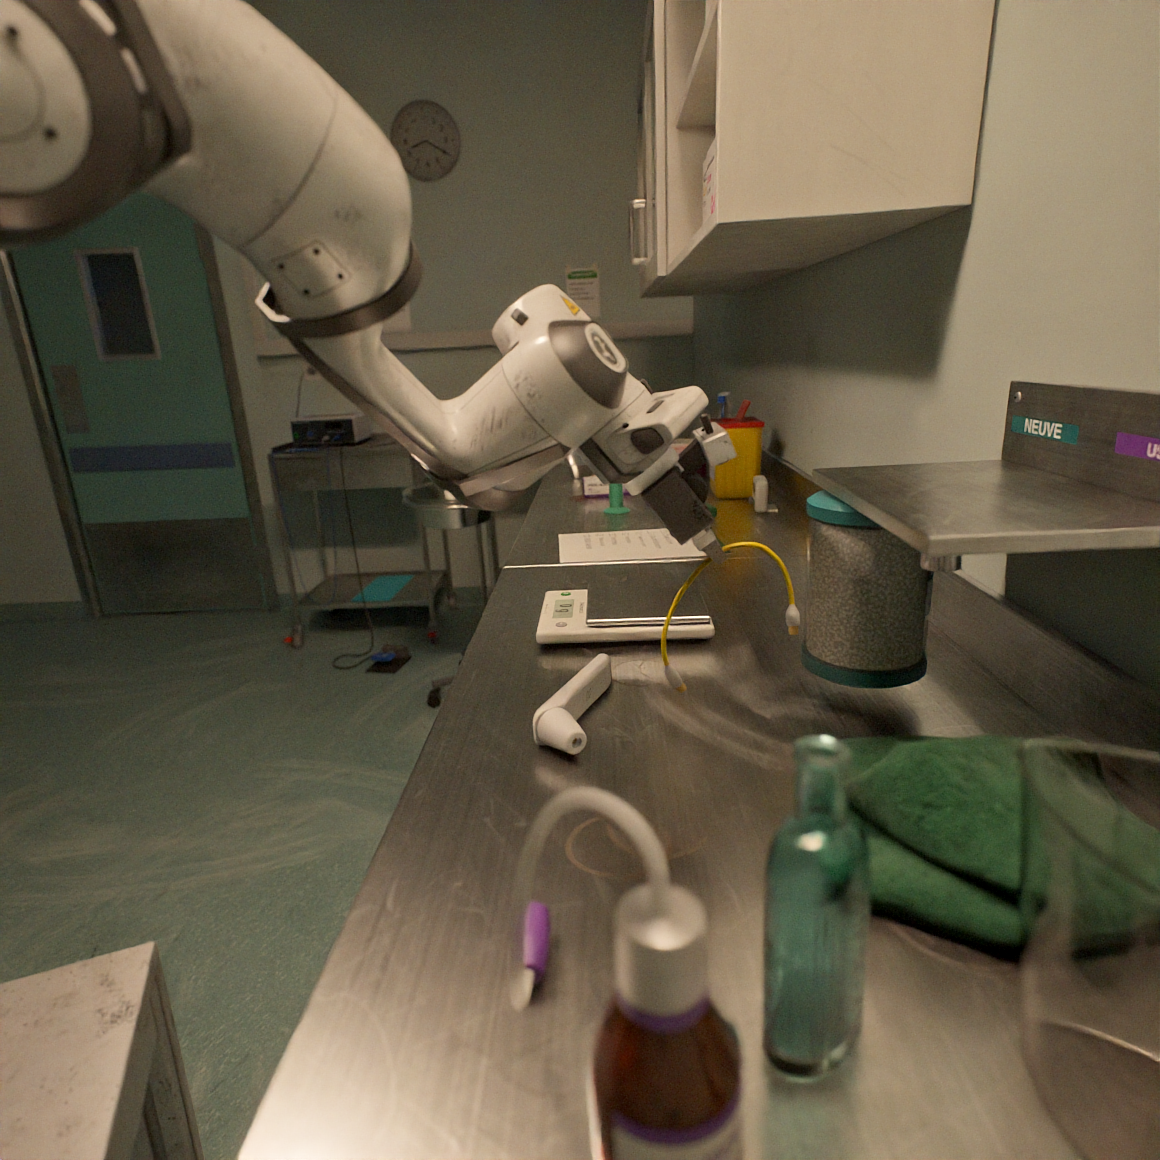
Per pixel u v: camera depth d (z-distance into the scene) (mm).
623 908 298
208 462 3844
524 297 671
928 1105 377
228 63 383
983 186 850
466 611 3887
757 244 1104
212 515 3936
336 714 2842
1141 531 515
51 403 3802
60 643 3744
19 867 2082
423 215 3460
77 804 2359
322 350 518
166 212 3529
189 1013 1585
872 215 894
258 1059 1472
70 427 3831
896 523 577
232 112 389
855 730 722
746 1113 376
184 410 3786
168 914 1867
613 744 718
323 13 3256
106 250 3584
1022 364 779
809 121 849
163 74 356
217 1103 1394
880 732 717
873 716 747
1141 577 619
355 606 3459
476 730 759
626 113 3314
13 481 3893
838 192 868
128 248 3578
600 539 1470
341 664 3301
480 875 550
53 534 3966
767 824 591
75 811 2323
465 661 928
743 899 514
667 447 720
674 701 797
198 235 3539
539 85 3297
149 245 3573
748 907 507
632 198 3407
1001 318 817
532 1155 362
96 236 3572
